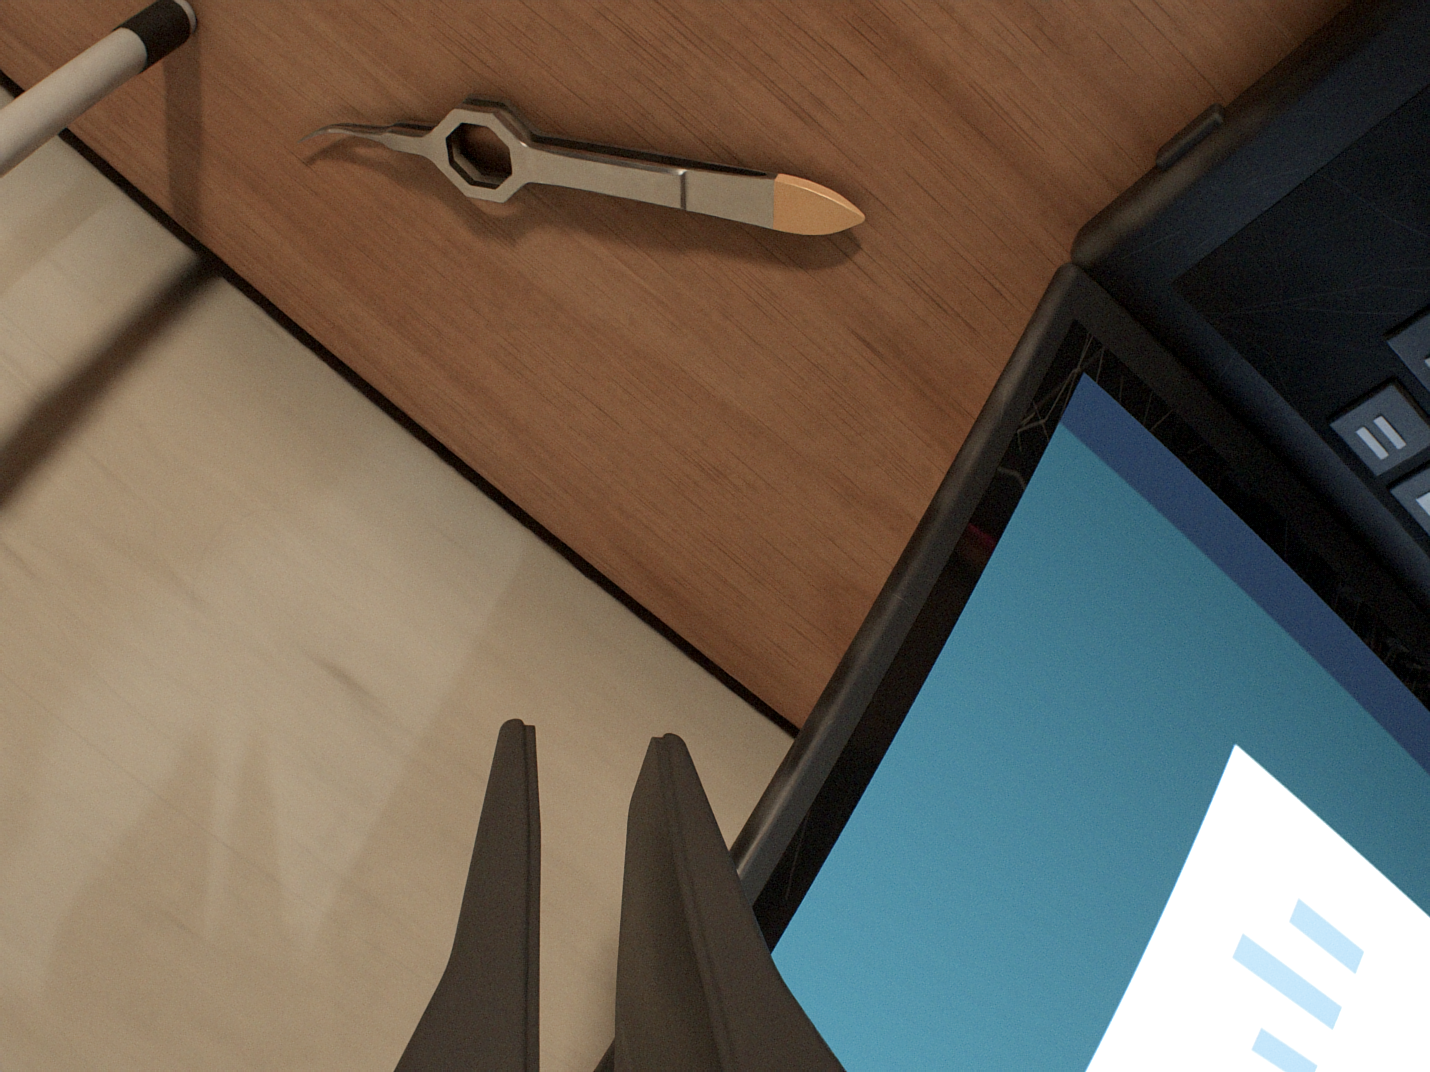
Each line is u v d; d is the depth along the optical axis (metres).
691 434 0.307
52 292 0.310
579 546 0.356
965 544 0.193
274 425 0.338
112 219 0.329
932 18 0.208
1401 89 0.167
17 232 0.309
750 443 0.302
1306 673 0.217
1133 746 0.198
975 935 0.180
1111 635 0.200
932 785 0.182
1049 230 0.231
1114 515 0.205
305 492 0.336
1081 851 0.190
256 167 0.295
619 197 0.254
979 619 0.191
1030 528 0.198
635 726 0.369
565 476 0.336
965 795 0.184
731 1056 0.091
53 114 0.231
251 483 0.327
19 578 0.277
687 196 0.248
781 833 0.173
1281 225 0.193
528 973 0.092
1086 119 0.211
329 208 0.297
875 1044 0.171
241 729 0.299
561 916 0.330
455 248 0.291
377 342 0.326
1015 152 0.222
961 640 0.189
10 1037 0.233
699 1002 0.096
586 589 0.379
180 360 0.327
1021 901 0.184
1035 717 0.192
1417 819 0.224
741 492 0.315
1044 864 0.187
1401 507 0.222
